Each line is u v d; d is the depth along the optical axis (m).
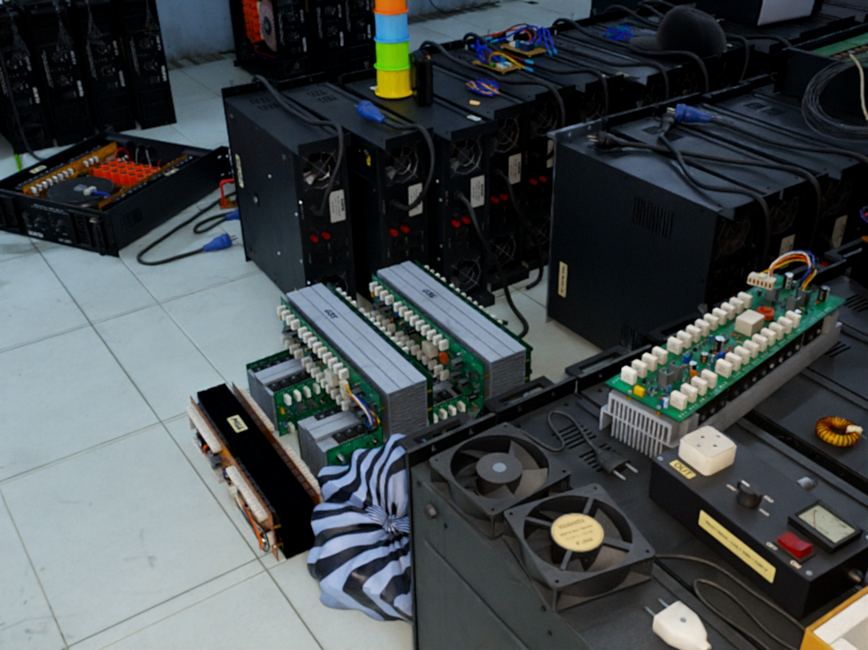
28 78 3.374
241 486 1.762
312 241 2.306
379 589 1.517
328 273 2.374
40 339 2.403
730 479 1.090
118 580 1.712
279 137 2.233
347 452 1.858
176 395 2.187
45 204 2.782
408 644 1.579
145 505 1.877
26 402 2.176
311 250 2.317
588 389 1.359
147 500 1.889
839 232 2.128
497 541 1.108
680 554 1.086
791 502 1.057
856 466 1.209
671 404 1.192
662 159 2.074
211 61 4.417
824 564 0.979
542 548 1.055
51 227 2.821
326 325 1.987
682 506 1.103
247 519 1.693
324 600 1.637
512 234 2.575
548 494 1.154
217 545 1.780
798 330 1.336
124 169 3.078
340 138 2.152
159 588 1.694
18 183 2.935
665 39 2.675
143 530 1.818
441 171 2.270
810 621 1.003
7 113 3.382
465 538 1.150
